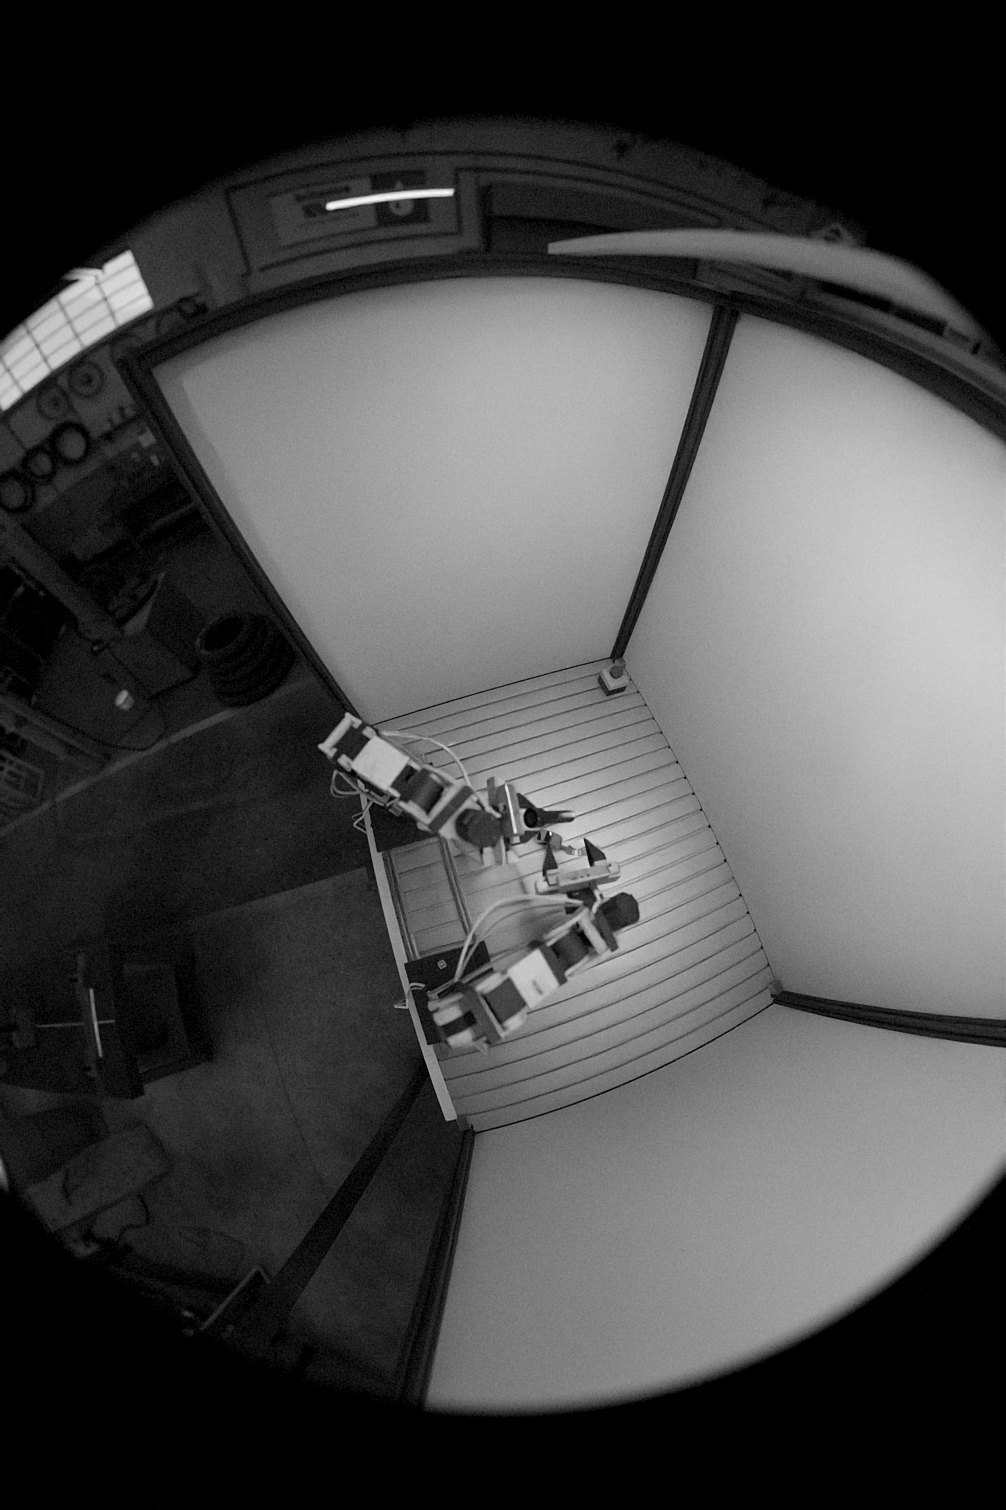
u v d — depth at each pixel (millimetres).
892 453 226
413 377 351
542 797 969
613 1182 369
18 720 1304
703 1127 418
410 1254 905
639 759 1005
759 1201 224
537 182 1326
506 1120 643
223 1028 1383
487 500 569
